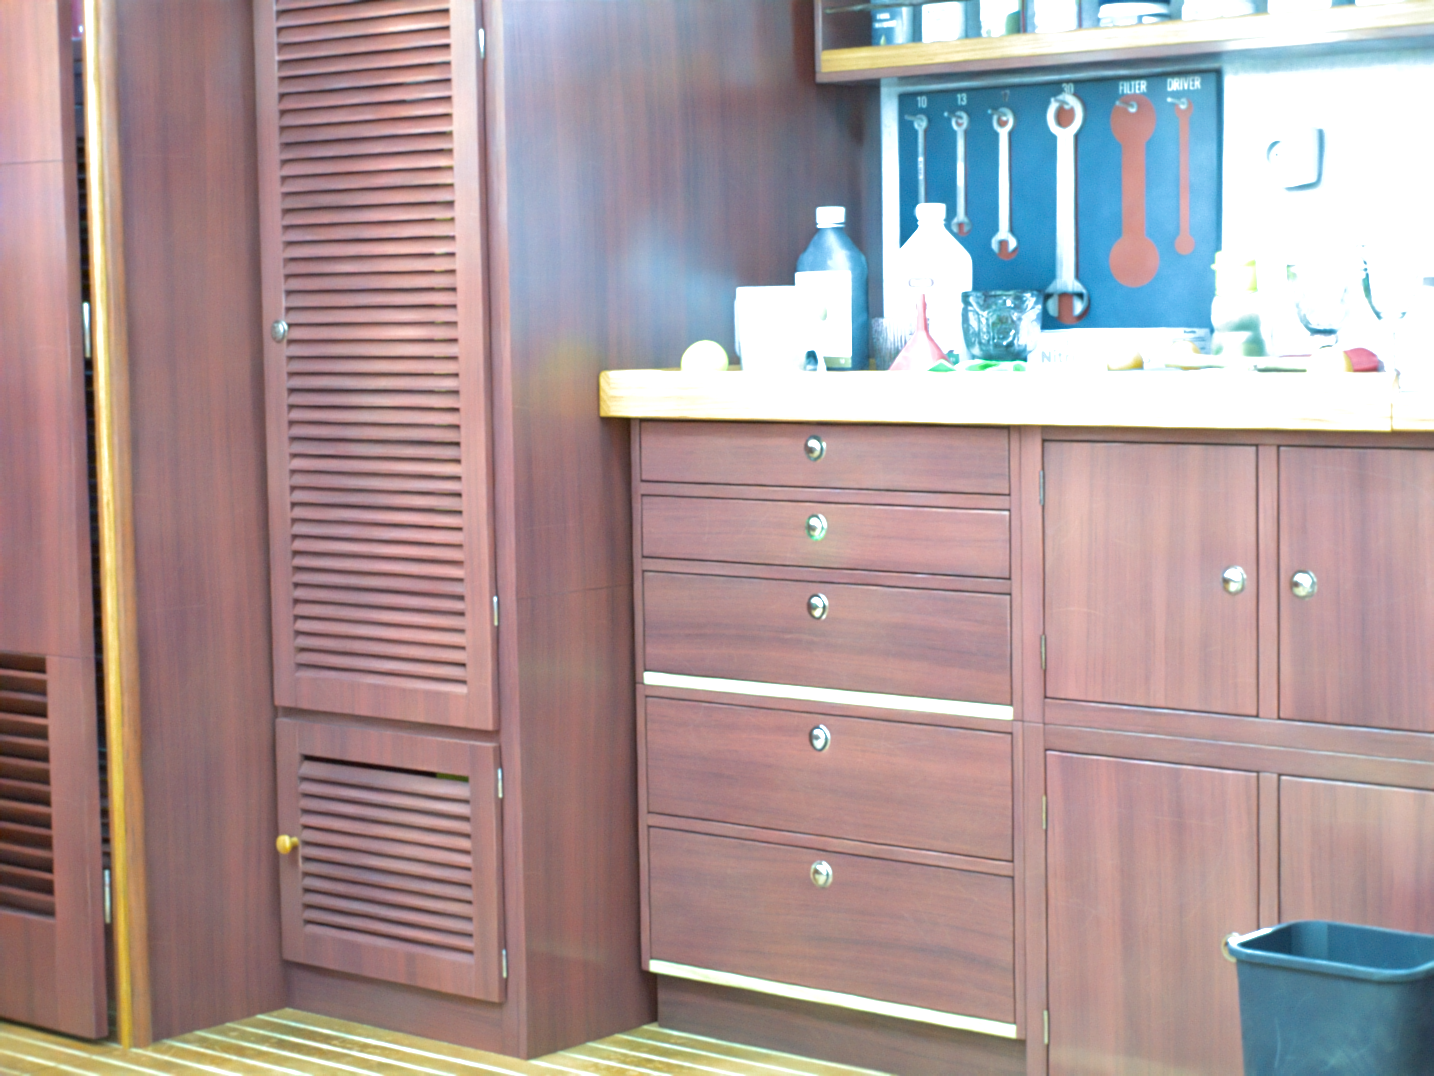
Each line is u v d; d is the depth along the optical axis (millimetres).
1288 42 3614
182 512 3899
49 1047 3882
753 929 3764
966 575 3503
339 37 4076
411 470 3805
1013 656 3465
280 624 3996
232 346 3952
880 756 3607
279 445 3970
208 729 3948
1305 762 3220
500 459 3718
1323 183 3797
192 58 3881
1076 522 3393
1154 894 3361
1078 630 3402
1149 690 3345
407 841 3879
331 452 3904
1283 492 3212
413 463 3811
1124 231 3980
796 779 3698
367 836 3928
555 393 3757
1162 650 3329
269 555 4017
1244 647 3259
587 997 3849
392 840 3896
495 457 3723
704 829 3806
